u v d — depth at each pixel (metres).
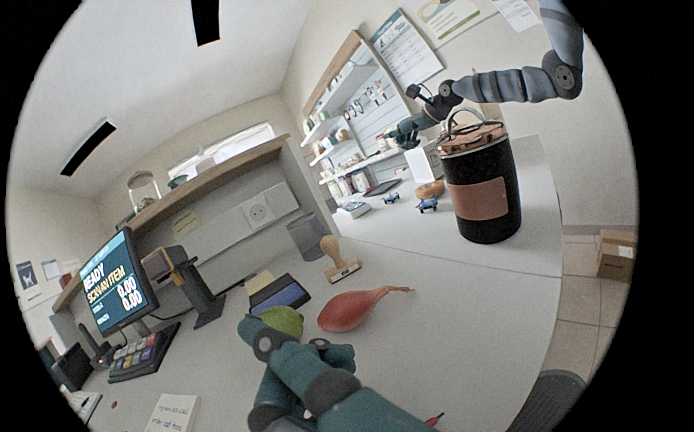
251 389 0.125
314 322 0.212
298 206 0.586
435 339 0.110
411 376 0.090
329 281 0.279
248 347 0.201
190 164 2.508
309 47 1.678
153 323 0.386
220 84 1.919
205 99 2.024
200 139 2.485
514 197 0.129
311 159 3.229
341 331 0.162
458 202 0.187
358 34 1.059
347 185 2.266
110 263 0.231
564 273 0.285
